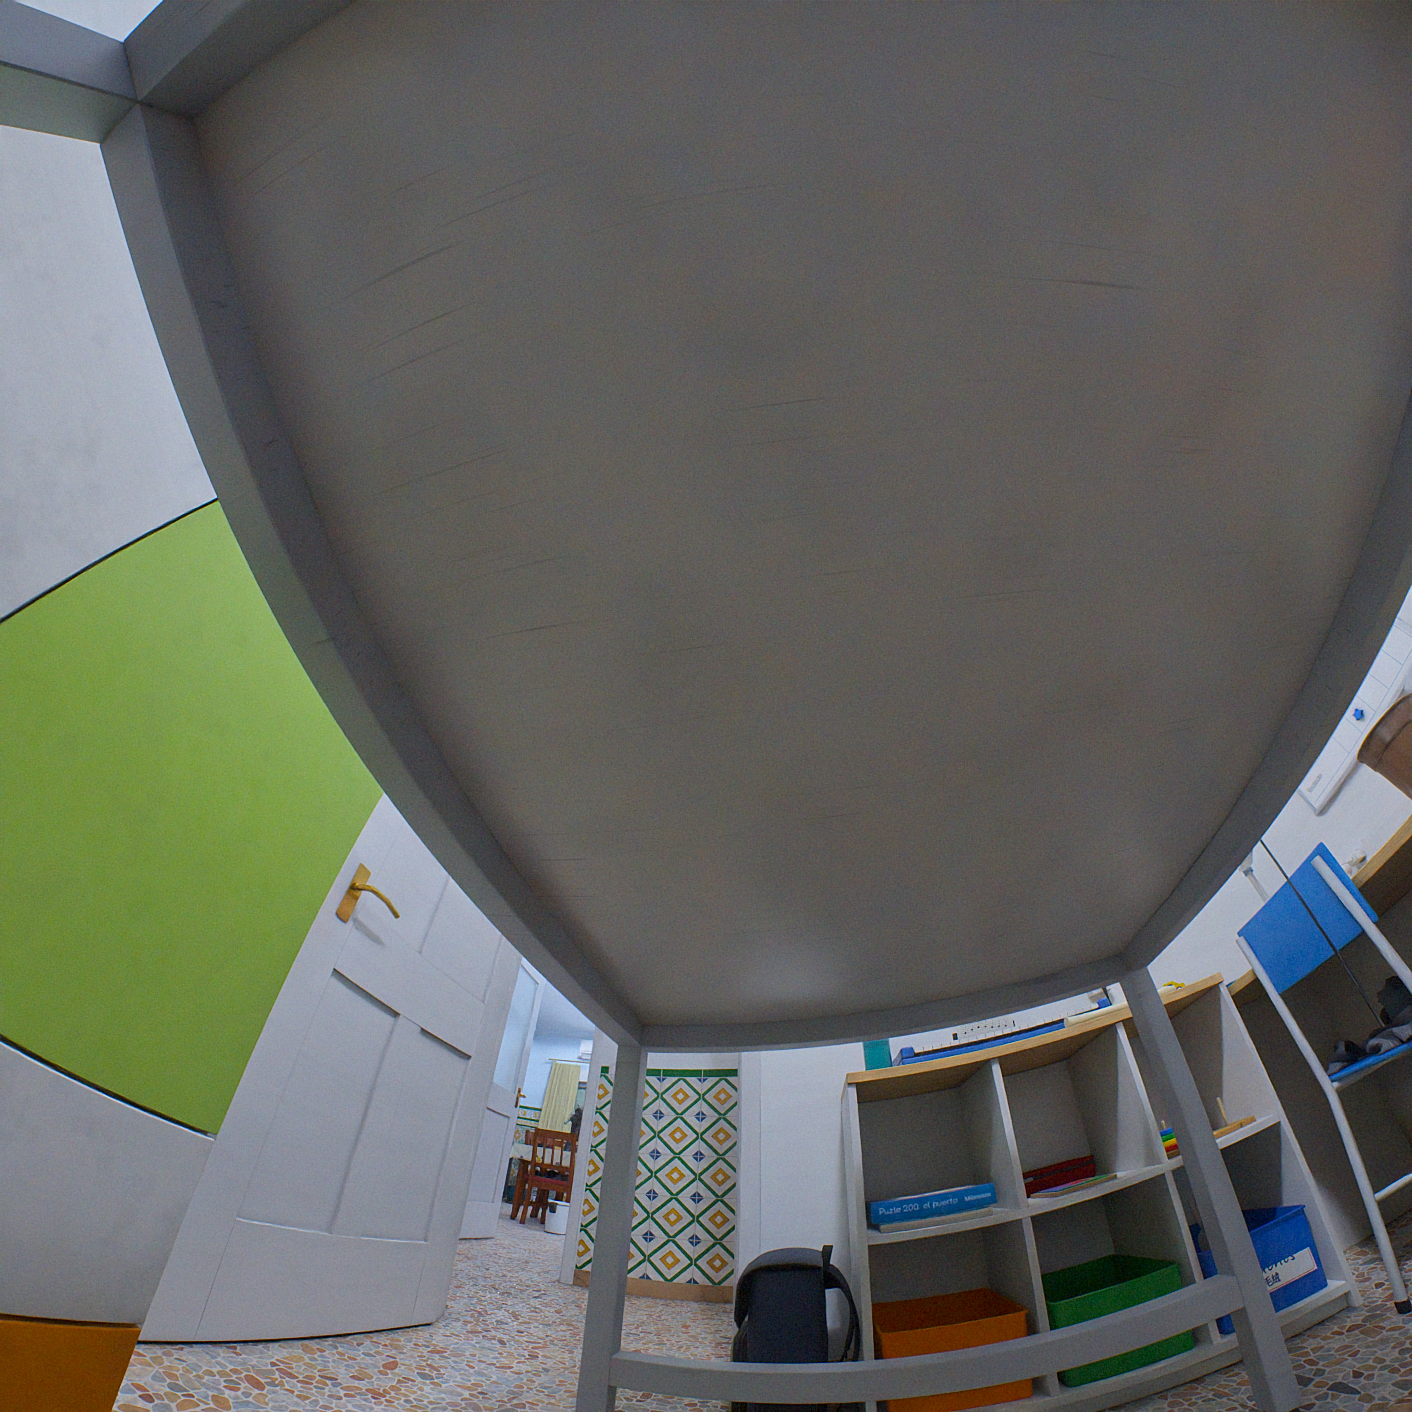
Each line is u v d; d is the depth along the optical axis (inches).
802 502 11.72
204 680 15.18
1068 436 9.95
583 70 5.88
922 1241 27.44
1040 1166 29.55
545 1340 26.28
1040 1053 32.95
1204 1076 26.64
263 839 17.01
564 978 24.26
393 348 9.54
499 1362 20.00
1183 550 11.13
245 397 8.94
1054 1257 22.20
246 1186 18.06
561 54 5.61
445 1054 44.48
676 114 6.56
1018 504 11.18
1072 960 27.57
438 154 6.82
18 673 7.72
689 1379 12.74
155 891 11.44
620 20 5.17
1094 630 13.05
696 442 11.02
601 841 19.54
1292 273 5.80
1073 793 17.25
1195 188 5.49
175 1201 7.25
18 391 6.72
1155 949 24.09
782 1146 39.03
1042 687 14.39
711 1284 47.94
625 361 9.96
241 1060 12.42
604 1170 24.21
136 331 10.43
